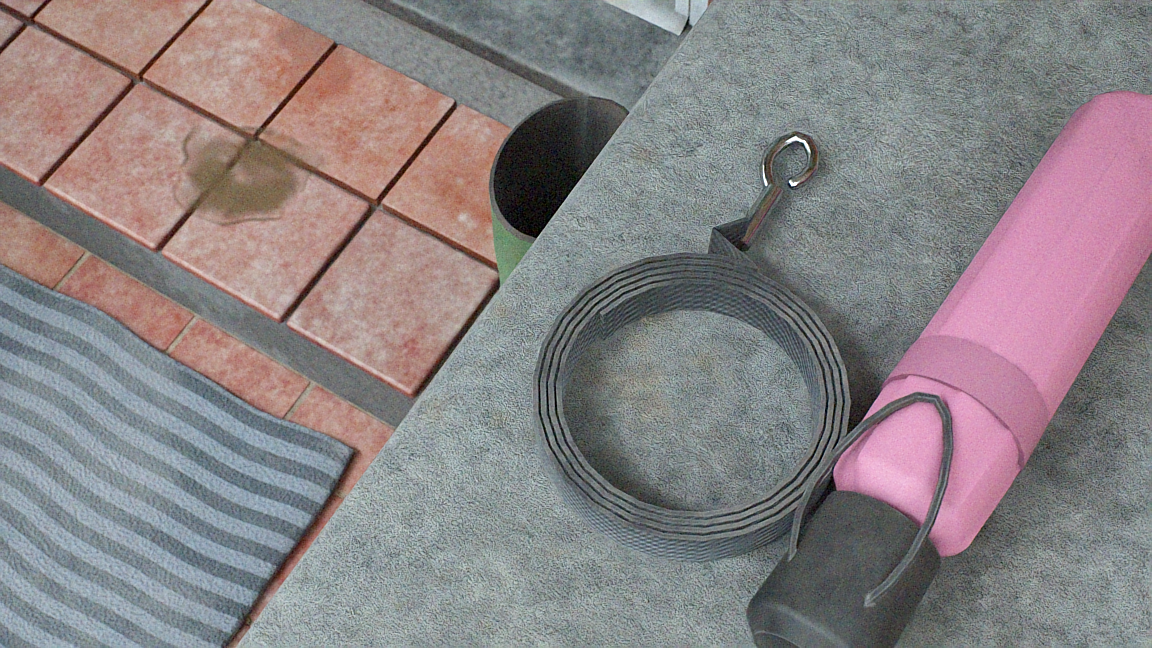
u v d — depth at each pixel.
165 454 1.504
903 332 0.544
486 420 0.529
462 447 0.524
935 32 0.610
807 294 0.552
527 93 1.456
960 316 0.495
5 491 1.487
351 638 0.492
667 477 0.518
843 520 0.462
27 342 1.568
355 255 1.451
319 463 1.492
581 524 0.510
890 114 0.591
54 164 1.511
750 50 0.607
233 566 1.443
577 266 0.559
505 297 0.553
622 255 0.561
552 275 0.557
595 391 0.534
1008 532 0.506
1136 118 0.527
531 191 1.164
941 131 0.587
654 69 1.366
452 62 1.486
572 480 0.498
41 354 1.561
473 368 0.539
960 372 0.478
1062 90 0.596
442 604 0.497
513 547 0.506
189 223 1.471
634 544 0.499
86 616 1.424
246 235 1.463
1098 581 0.498
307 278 1.439
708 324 0.546
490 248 1.453
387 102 1.539
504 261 1.099
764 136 0.586
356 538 0.508
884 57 0.605
